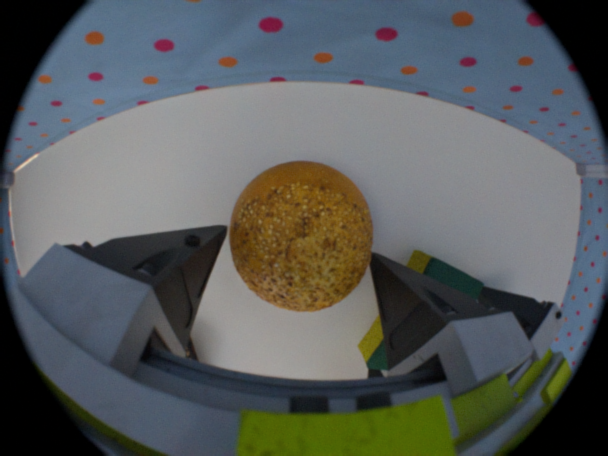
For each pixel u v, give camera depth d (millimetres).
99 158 99
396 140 111
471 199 120
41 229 97
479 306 58
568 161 128
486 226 123
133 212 106
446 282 99
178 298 52
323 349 125
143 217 107
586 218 127
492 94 81
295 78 101
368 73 92
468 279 101
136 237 58
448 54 61
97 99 69
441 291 70
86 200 101
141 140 101
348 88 106
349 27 57
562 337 136
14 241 90
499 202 122
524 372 60
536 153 121
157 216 108
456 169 116
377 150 112
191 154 105
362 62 82
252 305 118
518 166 120
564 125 68
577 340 96
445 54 62
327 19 54
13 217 86
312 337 124
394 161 113
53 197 96
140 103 95
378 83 102
